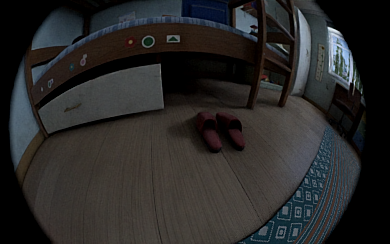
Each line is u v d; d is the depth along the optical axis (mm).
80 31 361
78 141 279
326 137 268
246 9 650
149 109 410
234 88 900
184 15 333
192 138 325
